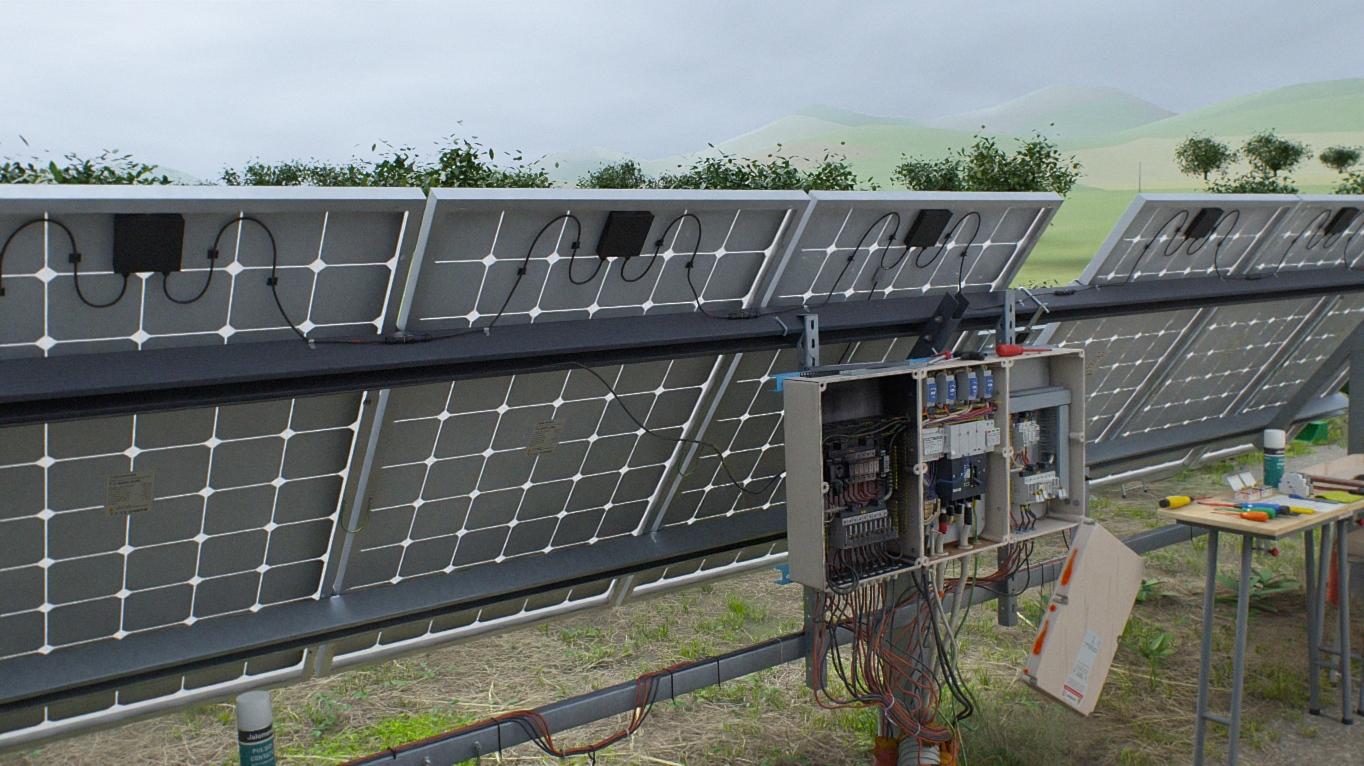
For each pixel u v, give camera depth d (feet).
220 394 7.288
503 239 8.032
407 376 8.016
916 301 10.903
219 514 8.566
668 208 8.448
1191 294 13.338
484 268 8.137
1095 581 11.322
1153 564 19.752
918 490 9.968
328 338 7.677
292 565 9.409
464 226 7.774
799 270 9.993
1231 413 18.092
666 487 11.194
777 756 12.407
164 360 7.018
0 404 6.643
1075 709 11.349
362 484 9.031
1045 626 11.059
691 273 9.301
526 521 10.641
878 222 10.070
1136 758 12.059
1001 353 10.607
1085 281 12.572
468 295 8.246
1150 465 18.214
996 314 11.361
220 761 13.116
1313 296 15.291
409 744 8.177
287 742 13.323
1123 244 12.585
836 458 9.616
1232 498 12.261
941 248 10.797
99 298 6.781
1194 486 25.617
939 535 10.341
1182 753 12.316
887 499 10.082
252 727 7.028
